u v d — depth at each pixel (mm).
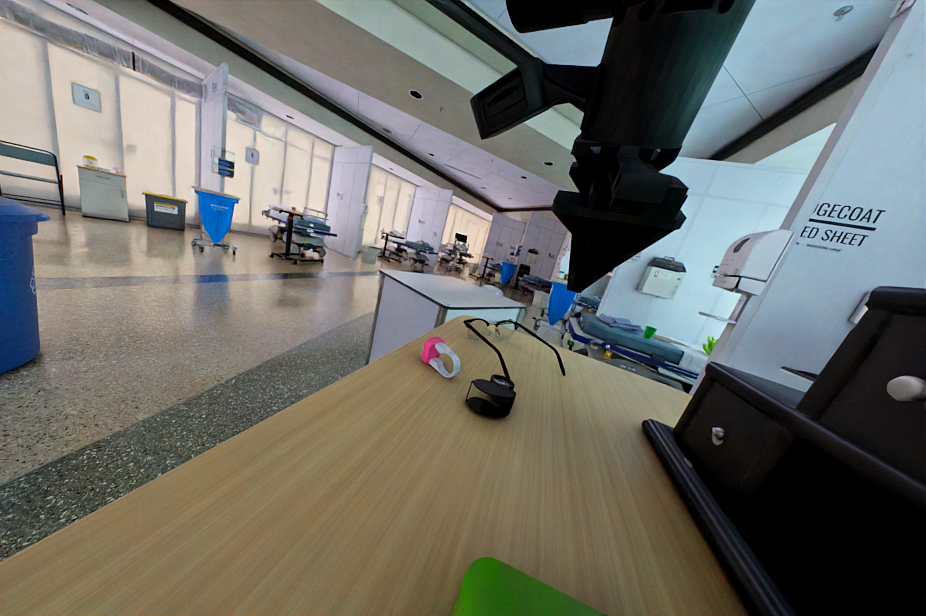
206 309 1995
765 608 139
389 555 130
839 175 908
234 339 1700
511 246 10982
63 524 681
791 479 170
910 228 863
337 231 6585
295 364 1604
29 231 1033
